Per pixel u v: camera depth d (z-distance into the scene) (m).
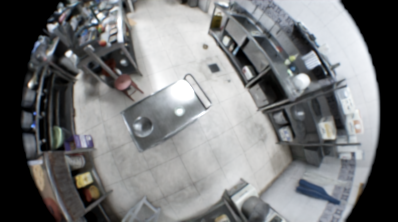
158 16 2.273
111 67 1.428
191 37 2.227
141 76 1.725
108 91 1.527
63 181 0.459
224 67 2.160
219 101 1.915
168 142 1.558
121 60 1.406
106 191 1.110
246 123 1.920
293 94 1.209
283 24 1.117
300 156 1.774
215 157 1.644
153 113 0.817
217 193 1.490
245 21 1.643
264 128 1.985
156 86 1.742
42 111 0.620
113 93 1.542
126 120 0.754
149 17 2.206
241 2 1.493
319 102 1.135
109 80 1.373
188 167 1.521
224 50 2.317
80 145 0.970
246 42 1.629
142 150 0.721
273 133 2.008
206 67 2.058
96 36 0.728
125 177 1.268
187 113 0.876
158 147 1.506
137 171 1.340
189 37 2.214
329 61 0.758
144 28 2.054
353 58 0.420
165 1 2.606
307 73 1.174
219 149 1.691
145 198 1.188
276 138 1.995
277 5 0.981
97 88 1.484
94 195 0.865
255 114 2.018
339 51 0.567
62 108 1.106
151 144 0.755
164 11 2.391
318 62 0.814
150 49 1.916
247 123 1.925
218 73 2.080
